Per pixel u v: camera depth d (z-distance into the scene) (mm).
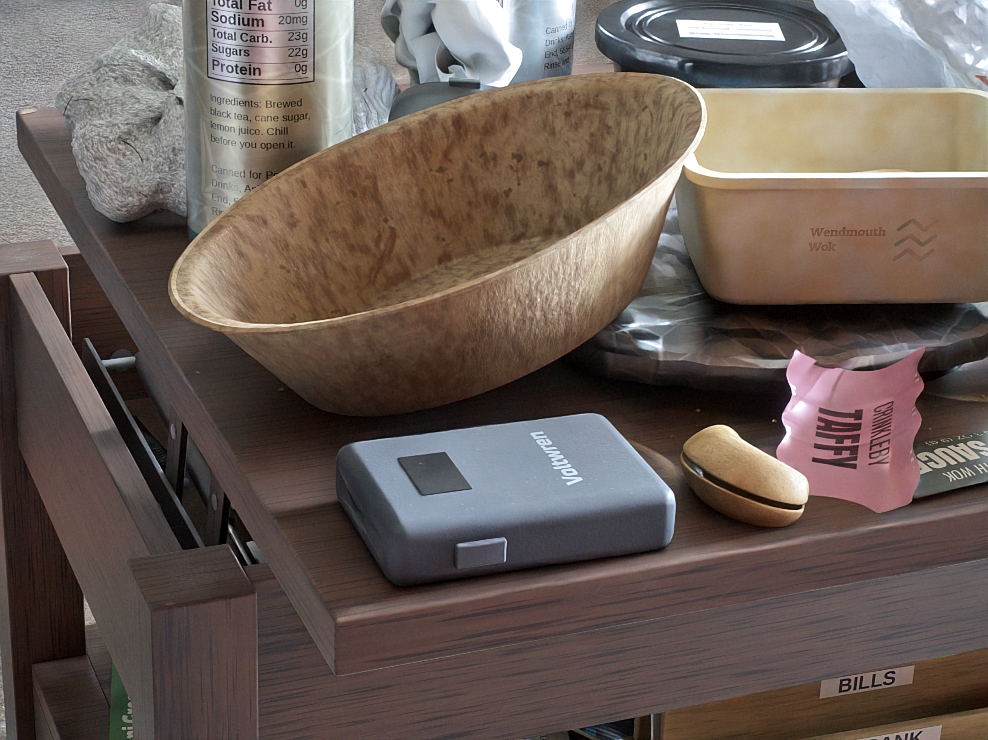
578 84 829
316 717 1015
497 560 653
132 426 1202
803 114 859
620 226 736
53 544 1369
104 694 1369
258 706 1000
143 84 929
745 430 760
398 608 643
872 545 701
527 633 663
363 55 971
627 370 767
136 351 1361
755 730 1244
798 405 748
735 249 785
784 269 791
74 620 1397
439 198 836
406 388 735
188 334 818
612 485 671
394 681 1023
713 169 863
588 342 775
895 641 1133
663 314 804
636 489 670
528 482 671
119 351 1355
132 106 917
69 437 1156
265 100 821
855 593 1109
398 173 831
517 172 838
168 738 974
